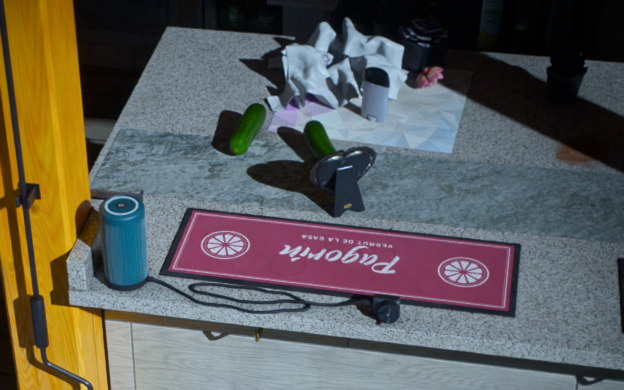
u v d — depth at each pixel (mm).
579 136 2685
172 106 2807
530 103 2791
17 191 2250
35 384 2536
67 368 2492
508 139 2681
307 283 2314
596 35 4459
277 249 2394
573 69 2724
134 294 2306
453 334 2206
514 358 2432
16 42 2064
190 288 2310
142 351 2613
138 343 2602
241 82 2882
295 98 2796
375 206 2501
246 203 2516
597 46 4481
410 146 2664
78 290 2318
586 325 2218
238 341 2545
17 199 2206
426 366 2487
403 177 2577
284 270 2345
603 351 2166
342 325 2238
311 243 2407
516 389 2477
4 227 2306
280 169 2607
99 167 2626
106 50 4887
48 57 2074
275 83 2876
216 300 2289
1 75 2109
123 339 2603
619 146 2653
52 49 2075
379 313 2221
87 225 2360
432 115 2757
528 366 2437
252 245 2405
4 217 2292
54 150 2180
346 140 2689
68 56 2159
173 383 2651
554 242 2403
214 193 2545
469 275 2324
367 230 2435
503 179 2565
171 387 2659
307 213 2489
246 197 2532
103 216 2222
